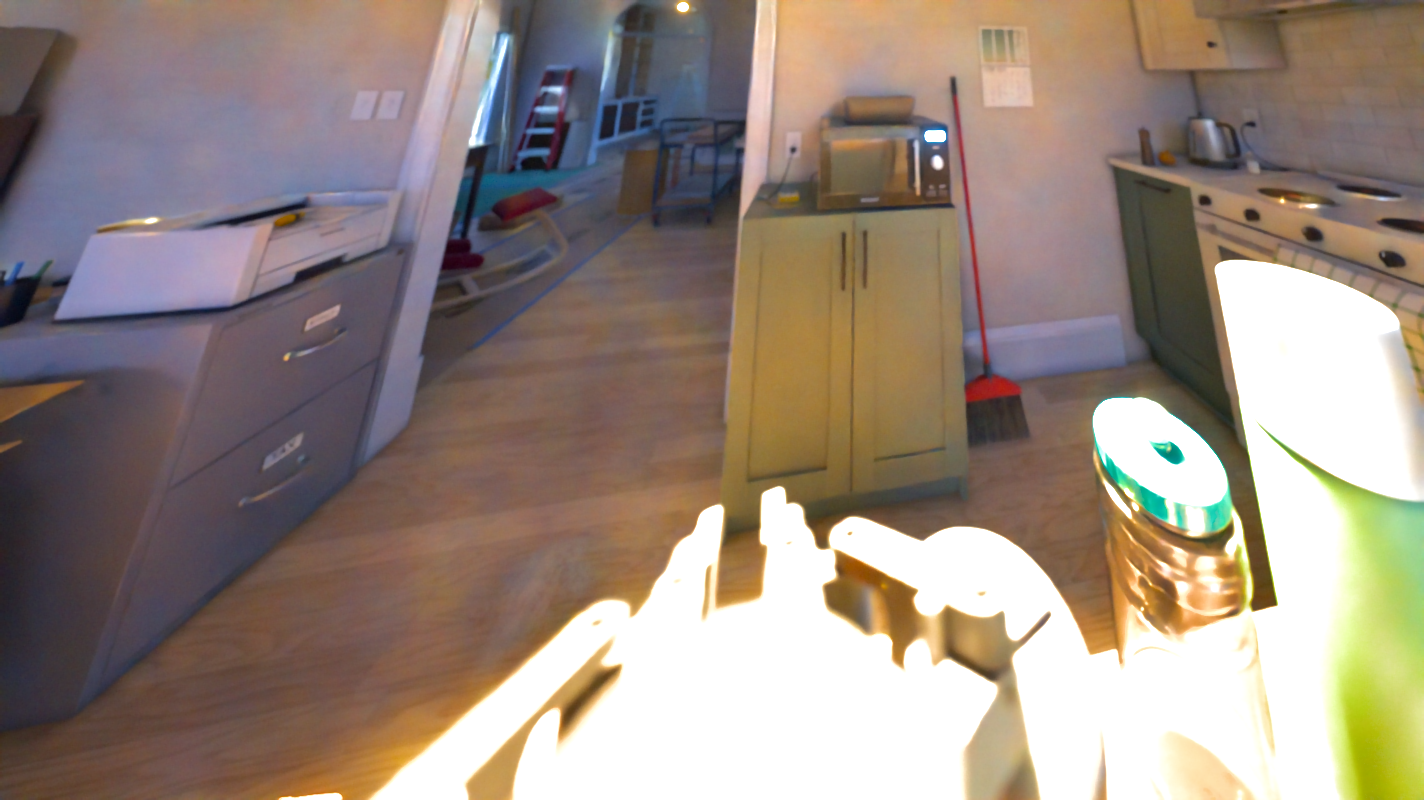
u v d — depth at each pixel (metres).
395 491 1.153
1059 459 1.249
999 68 1.893
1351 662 0.183
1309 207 1.147
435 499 1.131
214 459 0.911
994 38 1.927
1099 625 0.870
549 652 0.086
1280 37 1.679
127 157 1.309
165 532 0.844
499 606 0.902
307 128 1.407
